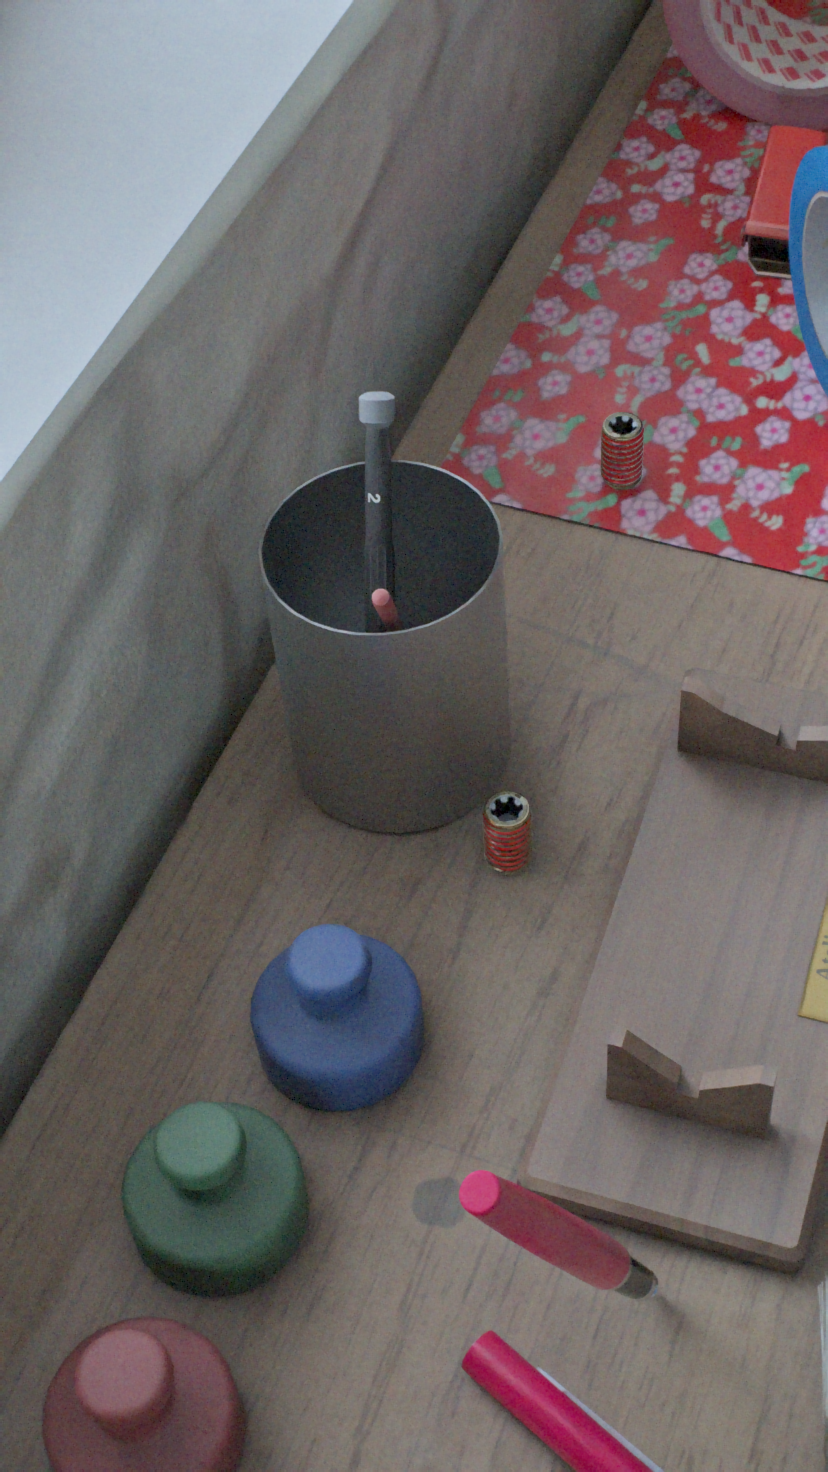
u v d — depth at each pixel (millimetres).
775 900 632
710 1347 555
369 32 740
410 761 641
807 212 770
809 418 785
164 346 626
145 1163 574
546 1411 533
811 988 611
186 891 662
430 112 795
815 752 650
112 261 632
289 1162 573
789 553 740
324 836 673
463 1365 548
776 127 841
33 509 576
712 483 765
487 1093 609
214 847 673
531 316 833
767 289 835
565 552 749
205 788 689
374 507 632
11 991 642
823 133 836
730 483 765
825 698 682
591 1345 558
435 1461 540
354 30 726
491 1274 572
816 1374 549
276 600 606
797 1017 605
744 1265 570
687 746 669
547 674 712
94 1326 570
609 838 666
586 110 994
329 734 638
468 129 840
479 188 869
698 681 650
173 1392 528
